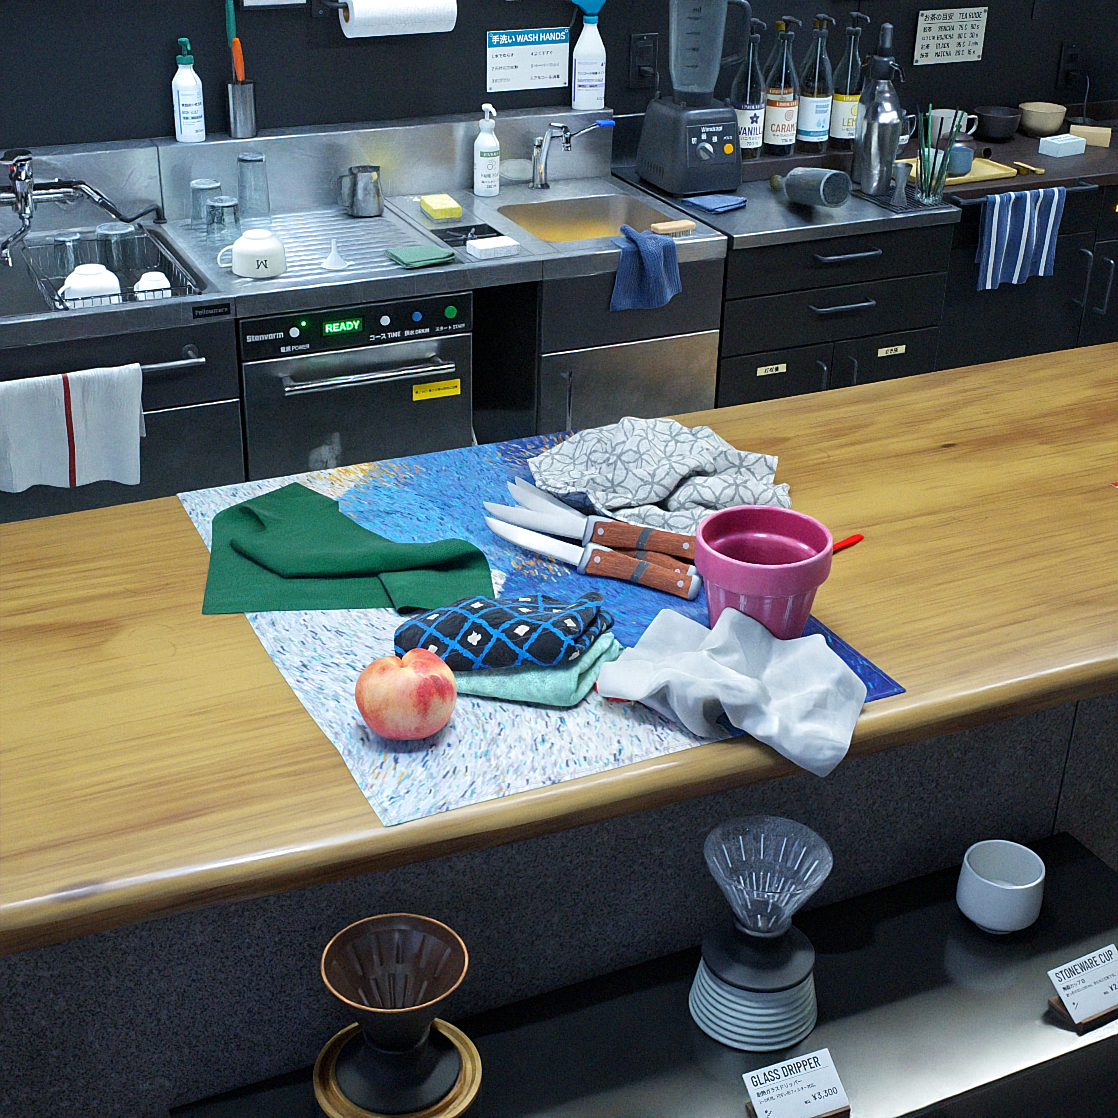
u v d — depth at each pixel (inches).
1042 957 69.02
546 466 84.67
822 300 144.58
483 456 86.35
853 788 69.32
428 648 65.98
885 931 70.22
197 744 62.35
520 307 135.76
